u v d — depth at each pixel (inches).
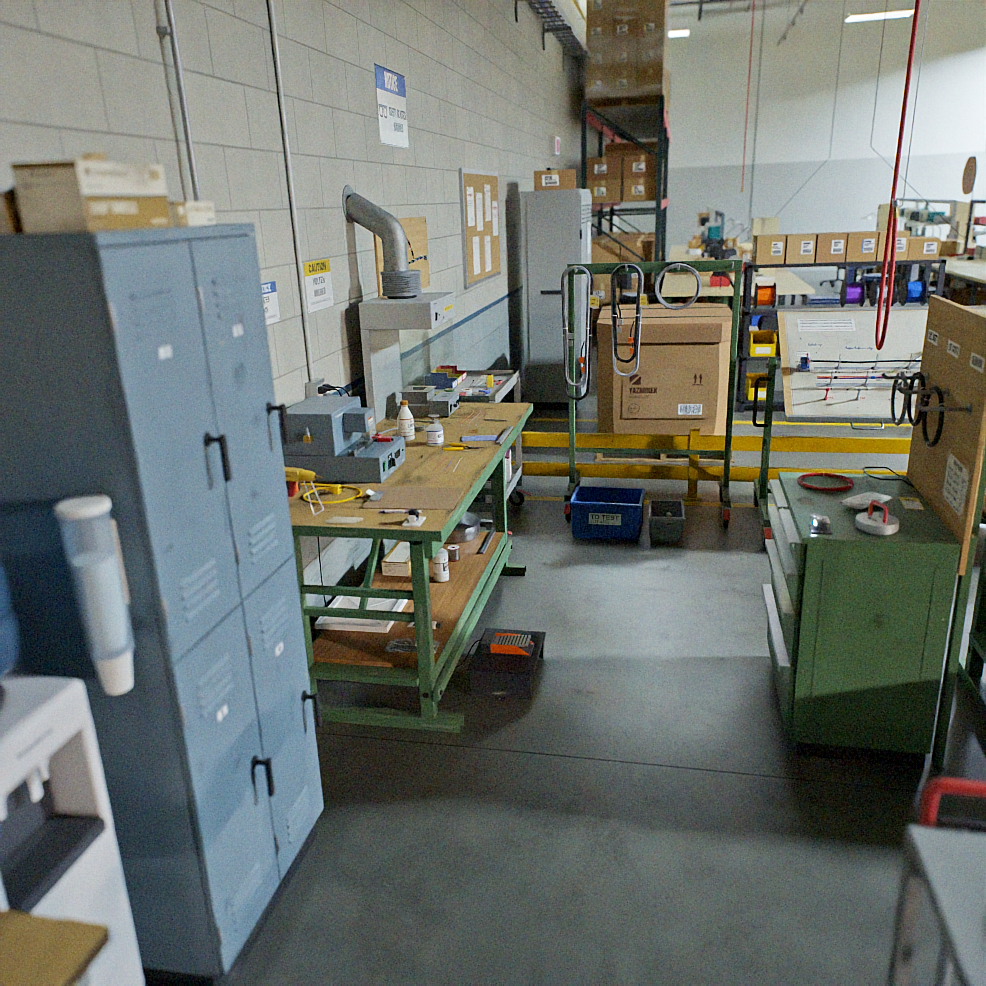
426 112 201.58
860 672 110.63
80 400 64.60
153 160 98.73
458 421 159.79
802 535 107.33
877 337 139.73
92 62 88.42
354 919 92.72
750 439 208.74
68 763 68.42
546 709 129.08
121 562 68.46
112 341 62.61
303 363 139.46
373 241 169.48
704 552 183.49
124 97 93.47
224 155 113.79
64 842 66.72
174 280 69.54
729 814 106.15
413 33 190.32
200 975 82.20
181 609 72.03
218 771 78.99
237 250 79.21
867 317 189.41
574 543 190.80
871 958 86.13
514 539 194.30
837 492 122.05
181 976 82.74
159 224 69.69
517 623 155.61
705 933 89.43
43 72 81.84
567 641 148.64
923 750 112.36
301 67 135.72
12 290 62.76
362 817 107.90
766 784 111.26
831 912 91.57
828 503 117.92
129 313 64.02
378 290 172.58
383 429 156.03
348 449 129.13
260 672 86.36
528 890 95.63
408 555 155.84
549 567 178.81
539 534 196.68
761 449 208.99
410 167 191.03
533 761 117.30
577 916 92.00
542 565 179.91
